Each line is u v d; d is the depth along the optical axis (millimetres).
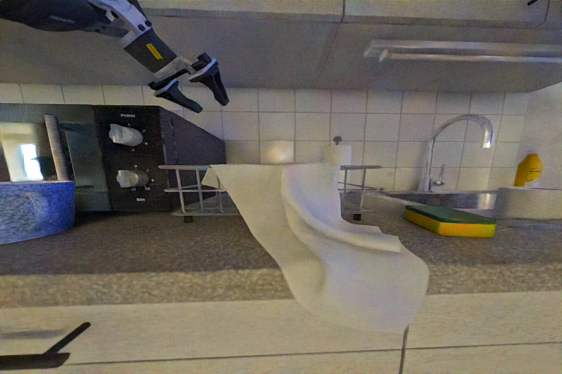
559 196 341
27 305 143
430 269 153
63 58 507
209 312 196
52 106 293
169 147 325
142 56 251
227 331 201
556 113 756
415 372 223
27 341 193
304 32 415
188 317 196
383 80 632
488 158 771
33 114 294
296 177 241
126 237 221
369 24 393
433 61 524
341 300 132
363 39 437
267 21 385
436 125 737
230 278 146
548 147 780
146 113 301
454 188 788
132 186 303
